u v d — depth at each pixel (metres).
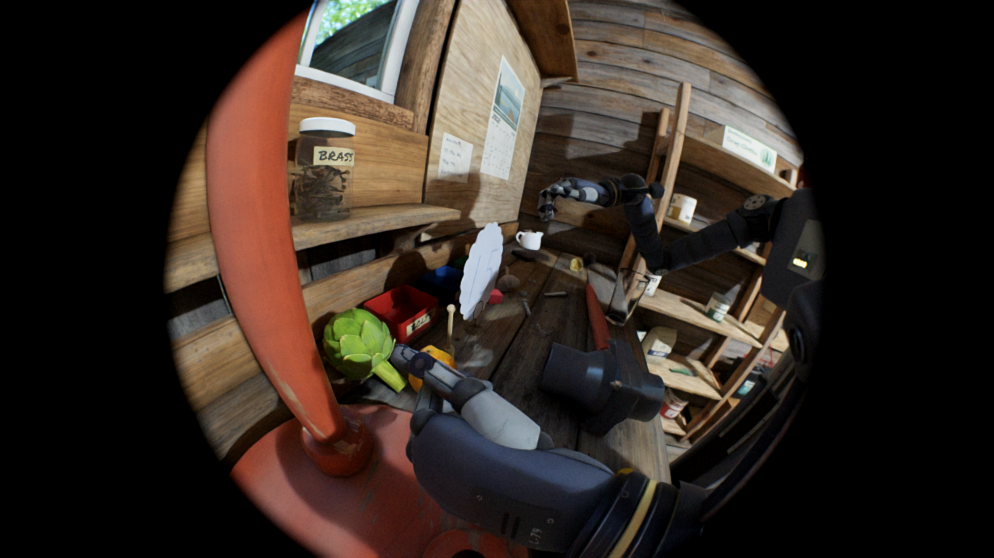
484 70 0.474
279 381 0.086
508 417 0.091
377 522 0.104
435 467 0.078
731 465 0.283
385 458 0.160
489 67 0.486
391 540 0.093
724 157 0.550
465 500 0.069
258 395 0.181
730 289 0.895
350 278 0.353
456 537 0.090
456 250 0.696
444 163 0.501
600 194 0.379
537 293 0.653
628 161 0.952
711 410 0.807
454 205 0.611
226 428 0.120
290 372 0.089
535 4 0.384
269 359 0.079
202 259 0.085
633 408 0.220
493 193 0.831
